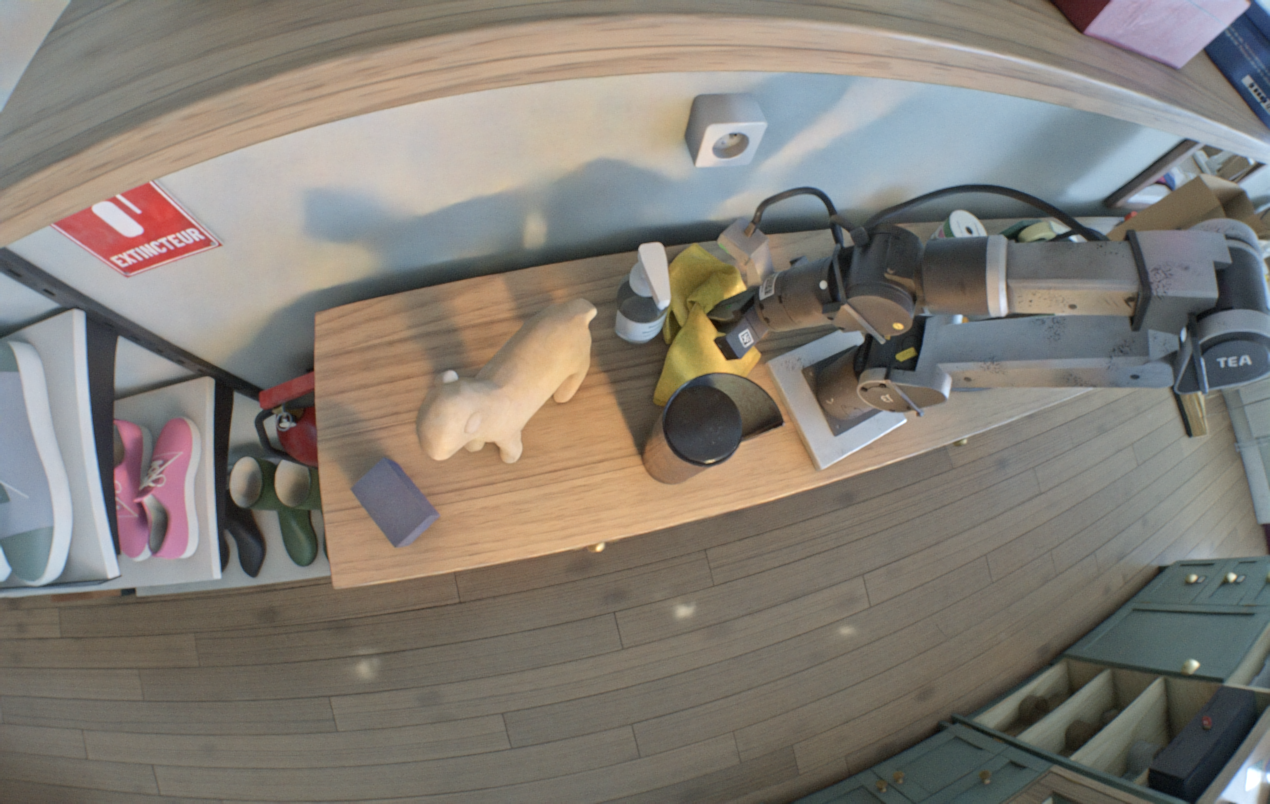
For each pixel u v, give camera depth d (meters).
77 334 0.371
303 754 1.041
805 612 1.365
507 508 0.494
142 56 0.104
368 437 0.495
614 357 0.558
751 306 0.469
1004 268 0.274
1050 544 1.524
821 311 0.396
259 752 1.014
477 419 0.347
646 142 0.473
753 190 0.598
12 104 0.093
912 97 0.464
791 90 0.435
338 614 1.194
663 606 1.328
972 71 0.163
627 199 0.562
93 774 0.833
